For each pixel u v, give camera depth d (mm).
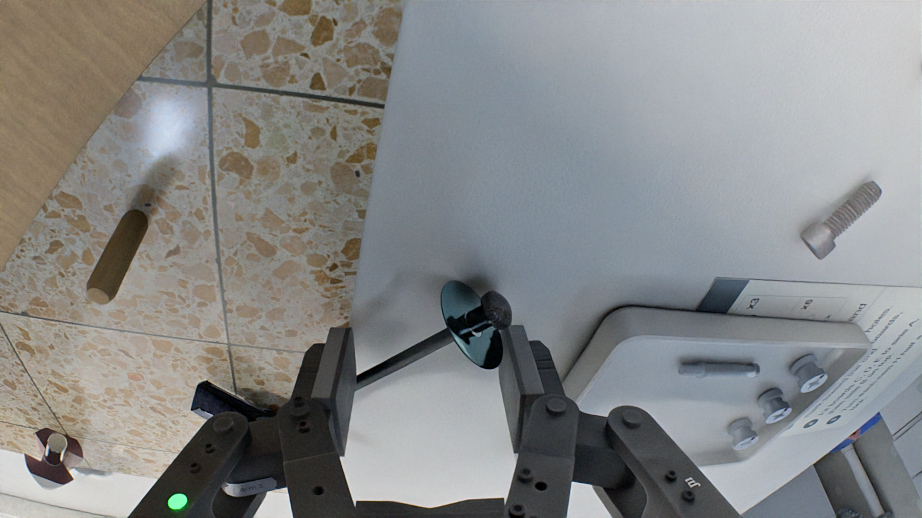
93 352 168
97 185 121
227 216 133
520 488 96
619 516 117
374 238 145
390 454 237
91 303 150
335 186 131
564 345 189
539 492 95
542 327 180
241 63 106
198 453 106
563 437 116
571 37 110
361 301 162
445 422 219
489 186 137
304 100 114
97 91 100
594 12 106
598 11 106
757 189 146
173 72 104
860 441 2070
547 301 171
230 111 113
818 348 212
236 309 158
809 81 121
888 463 1881
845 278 183
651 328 167
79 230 130
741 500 383
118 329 160
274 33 102
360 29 104
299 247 144
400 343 178
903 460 1143
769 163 139
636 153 134
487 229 147
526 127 126
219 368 179
